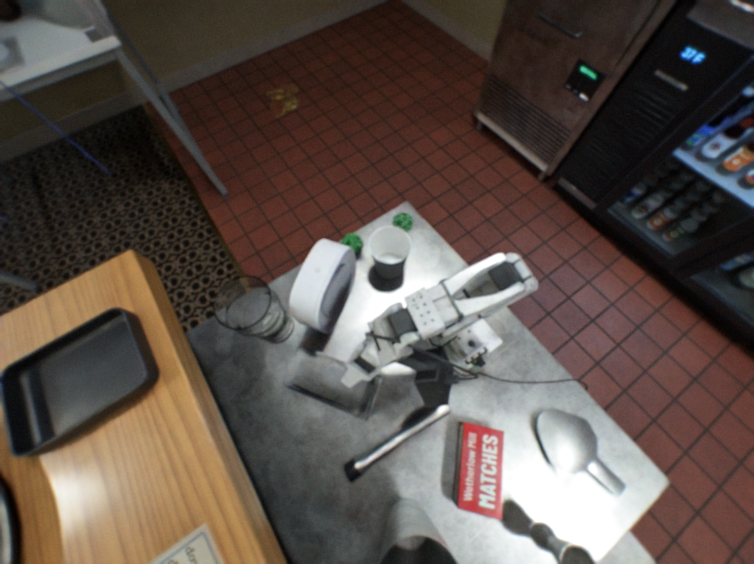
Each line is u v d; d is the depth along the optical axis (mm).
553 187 1722
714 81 958
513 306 1462
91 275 378
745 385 1292
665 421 1246
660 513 1125
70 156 1949
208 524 272
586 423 471
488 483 425
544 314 1441
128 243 1669
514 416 491
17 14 1056
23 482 290
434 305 332
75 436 305
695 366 1328
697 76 982
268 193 1782
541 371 517
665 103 1081
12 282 1464
